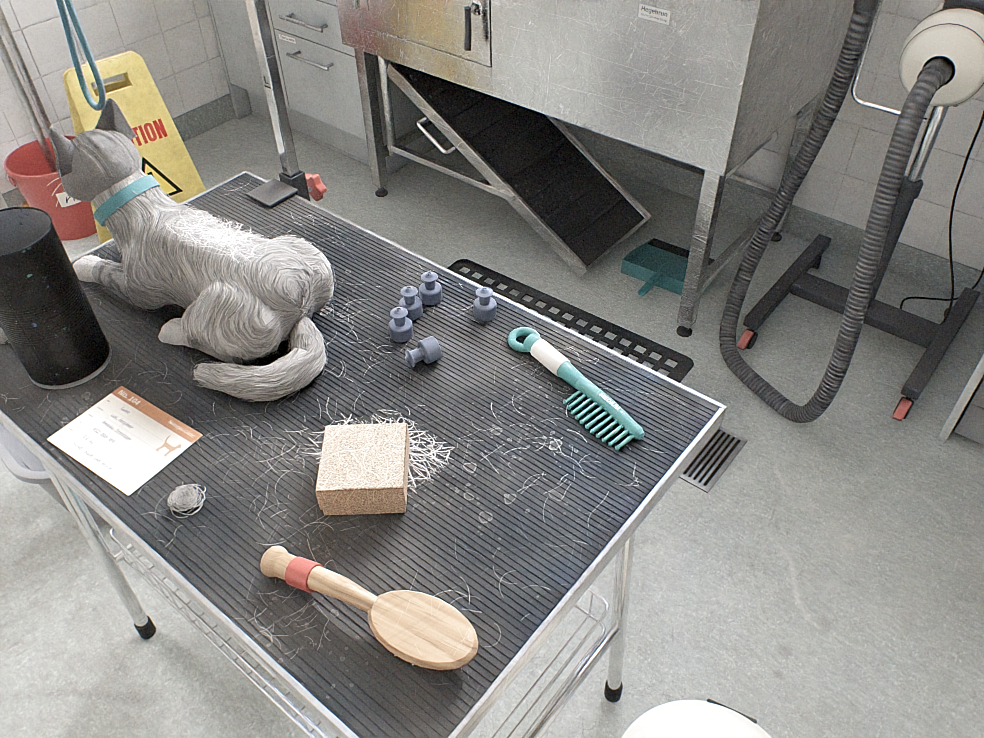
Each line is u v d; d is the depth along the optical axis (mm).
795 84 1940
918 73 1586
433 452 917
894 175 1542
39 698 1518
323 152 2989
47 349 959
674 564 1700
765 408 2017
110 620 1631
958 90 1565
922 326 2070
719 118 1755
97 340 1008
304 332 1002
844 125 2258
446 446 924
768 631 1587
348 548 828
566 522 845
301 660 742
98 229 2519
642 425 942
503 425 945
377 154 2647
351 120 2731
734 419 1993
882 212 1575
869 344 2179
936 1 1952
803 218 2494
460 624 730
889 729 1447
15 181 2464
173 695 1517
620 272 2430
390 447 864
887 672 1523
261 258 978
